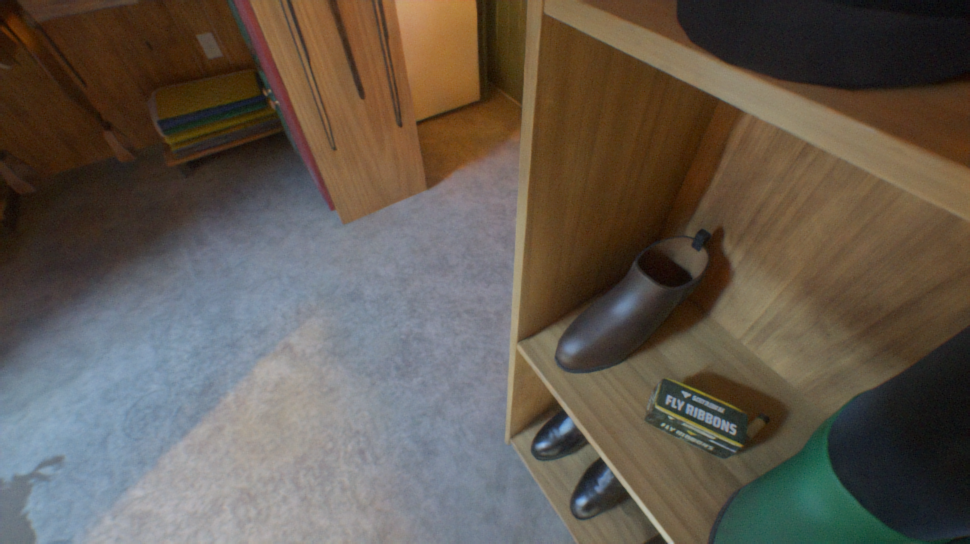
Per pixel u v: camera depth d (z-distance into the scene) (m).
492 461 1.158
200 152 1.973
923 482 0.354
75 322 1.476
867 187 0.457
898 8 0.189
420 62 2.019
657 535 0.922
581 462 1.089
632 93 0.436
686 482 0.567
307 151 1.478
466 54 2.132
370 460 1.163
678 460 0.585
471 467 1.148
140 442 1.204
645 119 0.483
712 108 0.559
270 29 1.179
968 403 0.311
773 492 0.488
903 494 0.374
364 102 1.477
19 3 1.544
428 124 2.287
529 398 0.980
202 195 1.920
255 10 1.131
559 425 1.069
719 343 0.704
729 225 0.626
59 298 1.546
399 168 1.753
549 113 0.385
